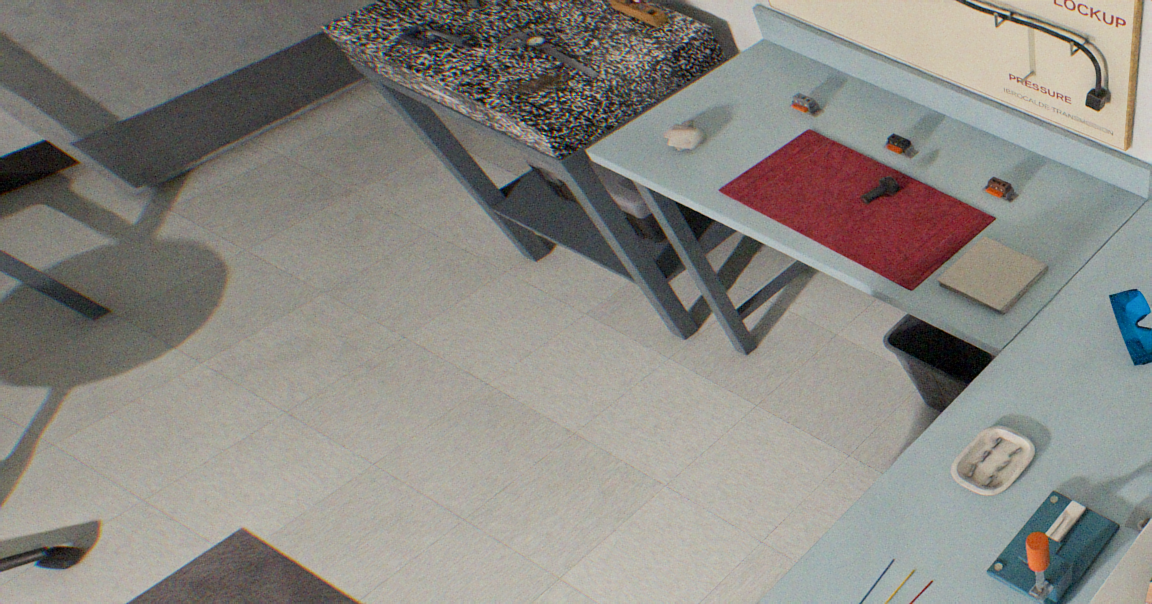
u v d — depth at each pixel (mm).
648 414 2572
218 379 2594
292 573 2283
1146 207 1922
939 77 2010
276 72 3080
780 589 1416
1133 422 1613
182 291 2762
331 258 2853
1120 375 1670
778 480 2468
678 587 2290
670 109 2040
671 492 2437
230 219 2927
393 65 2114
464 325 2726
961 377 2679
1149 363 1689
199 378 2594
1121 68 1680
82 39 2698
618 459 2488
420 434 2513
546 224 2626
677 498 2428
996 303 1733
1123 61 1664
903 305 1756
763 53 2167
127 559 2300
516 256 2885
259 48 3015
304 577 2279
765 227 1848
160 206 2946
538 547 2339
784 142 1994
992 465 1550
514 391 2601
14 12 2580
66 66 2700
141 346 2648
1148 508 1517
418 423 2533
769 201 1885
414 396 2581
